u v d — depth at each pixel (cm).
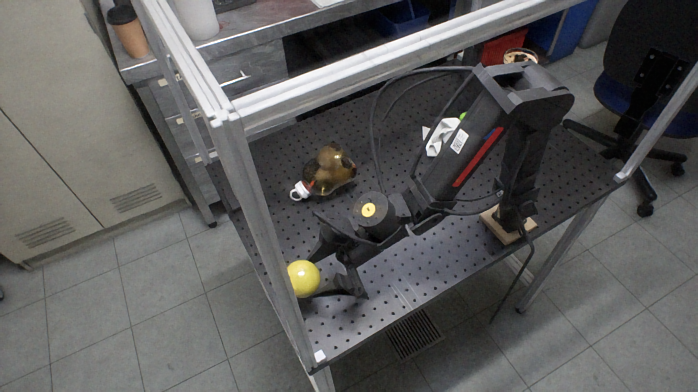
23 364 156.8
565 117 231.0
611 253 178.3
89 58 131.3
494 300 167.0
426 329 160.5
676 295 165.8
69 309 170.0
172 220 196.0
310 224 94.9
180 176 204.0
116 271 180.2
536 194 80.7
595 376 148.3
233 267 179.8
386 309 82.0
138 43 122.8
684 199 194.5
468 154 62.8
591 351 153.6
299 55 185.1
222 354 157.1
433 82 125.0
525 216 84.5
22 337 163.2
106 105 144.3
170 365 155.2
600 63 260.2
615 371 149.1
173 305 169.8
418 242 91.1
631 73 151.0
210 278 176.8
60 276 179.4
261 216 38.8
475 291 169.7
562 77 252.7
